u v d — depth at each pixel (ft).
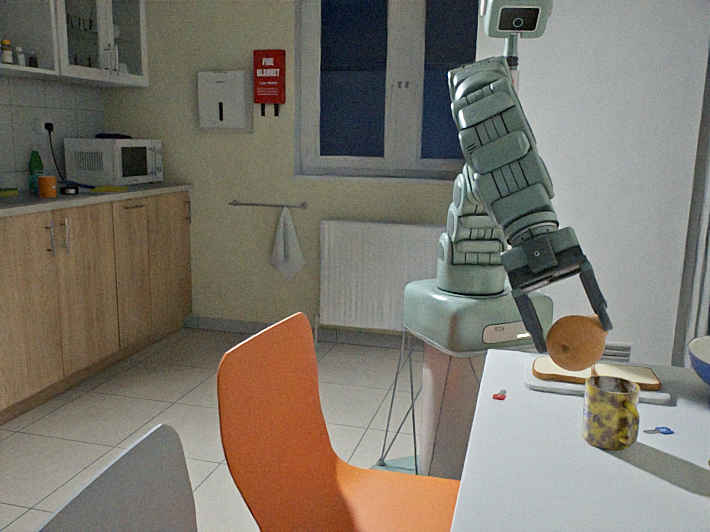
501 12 5.189
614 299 9.243
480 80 3.255
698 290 9.081
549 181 2.793
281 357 4.449
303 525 4.184
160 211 12.018
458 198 5.015
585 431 3.421
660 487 2.994
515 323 5.203
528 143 2.850
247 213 12.766
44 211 9.128
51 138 11.795
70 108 12.223
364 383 10.700
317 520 4.274
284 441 4.400
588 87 8.799
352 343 12.679
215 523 6.779
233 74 11.882
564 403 3.928
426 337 5.421
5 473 7.683
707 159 8.753
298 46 12.116
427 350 5.609
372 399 10.055
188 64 12.502
